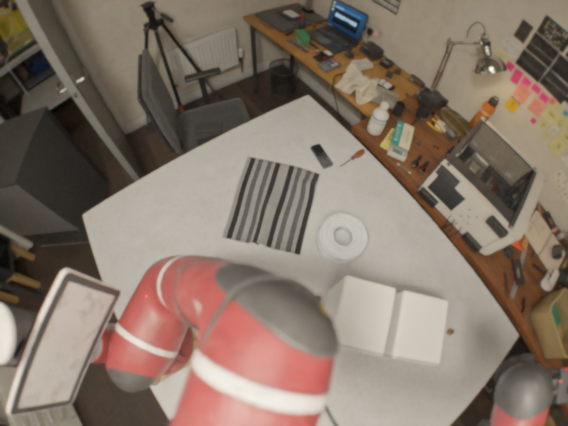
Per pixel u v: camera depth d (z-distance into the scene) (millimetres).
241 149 1092
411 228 942
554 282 791
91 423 1136
